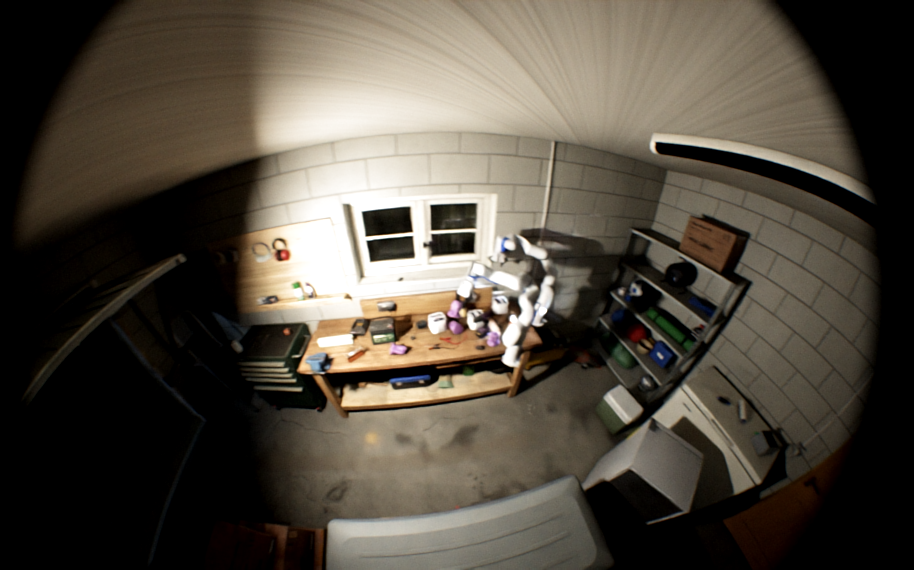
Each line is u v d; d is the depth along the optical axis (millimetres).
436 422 2037
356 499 1385
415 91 484
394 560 651
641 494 799
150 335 1232
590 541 636
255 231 1445
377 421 2032
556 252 1999
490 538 736
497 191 1621
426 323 1908
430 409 2163
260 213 1391
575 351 2726
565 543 659
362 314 2050
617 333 2270
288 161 1251
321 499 1340
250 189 1279
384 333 1700
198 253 1408
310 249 1612
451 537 752
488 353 1668
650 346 1914
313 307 1924
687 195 1465
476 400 2239
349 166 1364
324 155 1288
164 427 1443
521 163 1519
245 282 1638
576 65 264
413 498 1428
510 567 610
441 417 2084
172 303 1554
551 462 1609
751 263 944
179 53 88
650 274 1869
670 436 933
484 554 675
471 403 2211
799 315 539
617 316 2354
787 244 612
